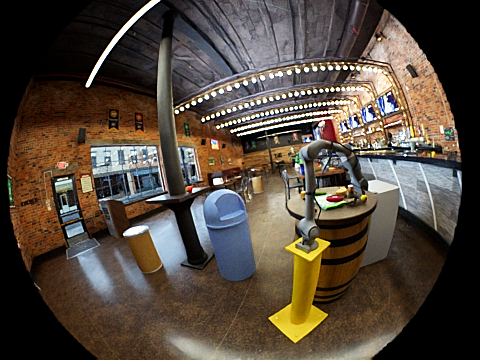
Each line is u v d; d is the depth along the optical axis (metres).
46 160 1.284
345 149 0.524
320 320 0.547
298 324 0.590
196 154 9.012
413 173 0.858
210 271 1.582
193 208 5.161
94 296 0.685
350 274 0.598
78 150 2.503
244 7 1.757
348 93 5.887
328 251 0.664
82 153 2.659
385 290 0.401
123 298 0.893
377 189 0.862
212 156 10.811
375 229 0.809
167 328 0.646
